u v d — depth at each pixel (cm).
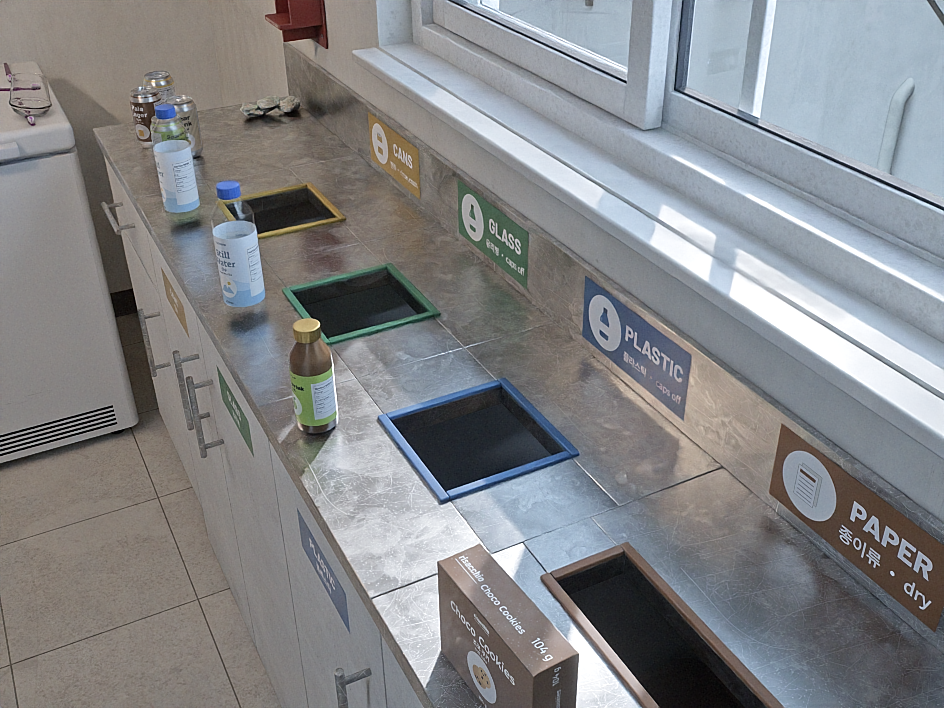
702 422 126.7
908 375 96.8
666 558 111.9
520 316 157.3
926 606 100.1
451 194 177.7
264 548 171.0
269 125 232.6
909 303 103.5
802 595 106.9
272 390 141.1
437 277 168.6
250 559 189.6
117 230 214.7
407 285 165.3
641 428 132.2
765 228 120.0
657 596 108.5
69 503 259.7
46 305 254.8
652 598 109.6
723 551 112.7
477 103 165.1
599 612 127.7
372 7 192.3
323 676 151.4
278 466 140.8
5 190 237.4
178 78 313.3
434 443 156.1
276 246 179.4
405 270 170.9
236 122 234.7
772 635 102.4
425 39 191.4
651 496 120.8
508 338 151.8
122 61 303.5
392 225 186.0
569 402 137.5
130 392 277.6
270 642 194.1
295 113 239.4
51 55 293.8
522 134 152.7
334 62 219.3
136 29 301.1
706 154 133.6
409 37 196.3
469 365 145.7
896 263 106.6
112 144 223.9
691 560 111.6
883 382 95.9
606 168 140.8
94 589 233.9
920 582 100.0
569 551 113.1
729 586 108.2
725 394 120.9
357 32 202.6
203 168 211.1
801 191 121.0
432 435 155.1
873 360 99.2
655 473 124.4
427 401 137.4
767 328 105.7
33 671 214.0
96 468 271.7
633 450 128.3
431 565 111.6
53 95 254.7
